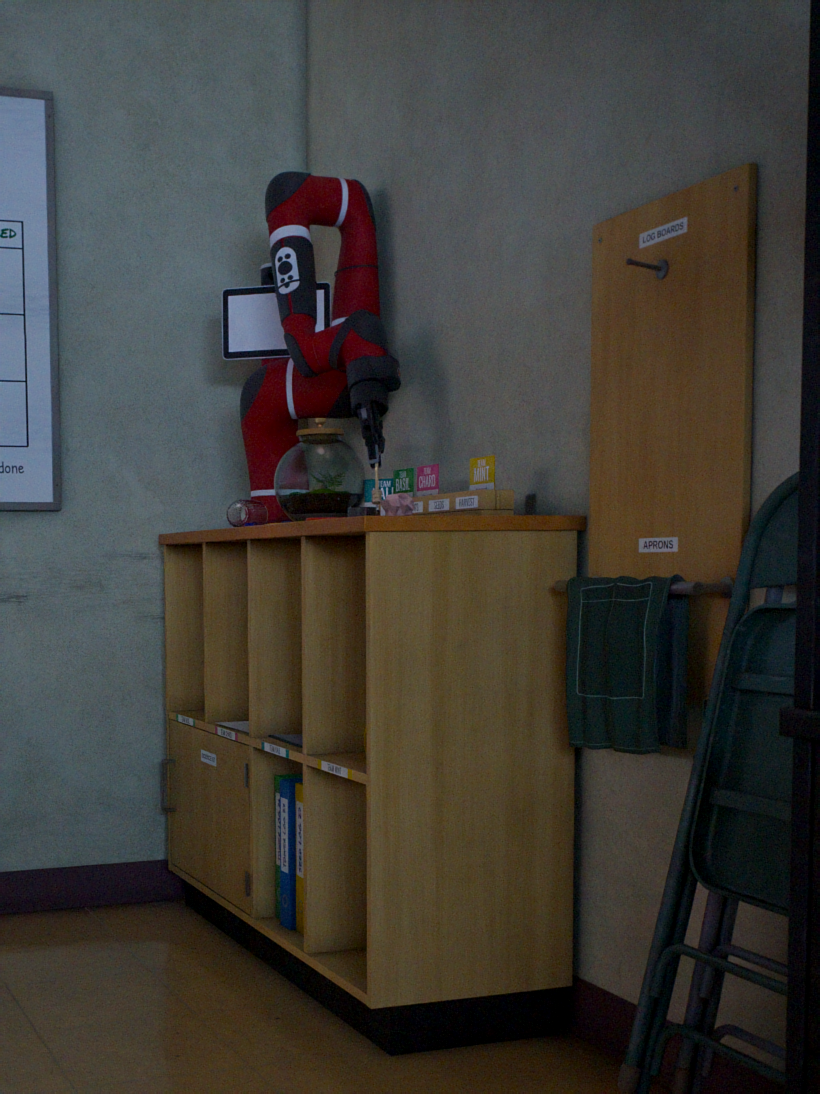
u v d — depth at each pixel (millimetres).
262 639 2944
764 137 2018
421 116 3000
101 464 3500
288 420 3237
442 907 2452
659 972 1960
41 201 3392
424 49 2976
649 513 2276
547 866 2508
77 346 3460
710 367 2121
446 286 2925
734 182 2055
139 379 3512
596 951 2498
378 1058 2445
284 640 2959
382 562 2367
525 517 2437
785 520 1936
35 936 3285
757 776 1898
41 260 3403
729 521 2094
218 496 3597
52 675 3505
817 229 1313
